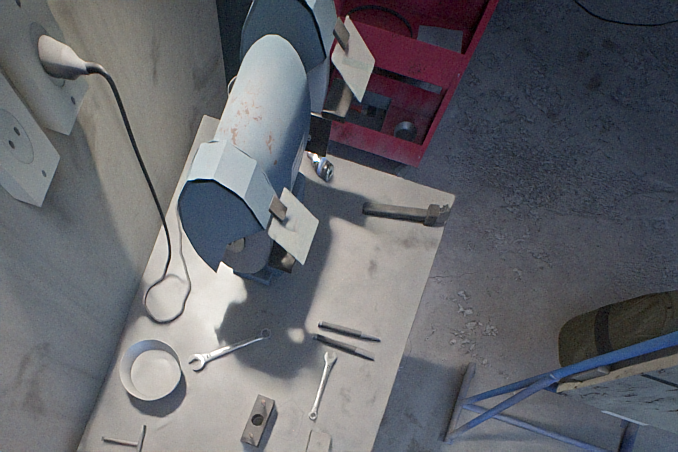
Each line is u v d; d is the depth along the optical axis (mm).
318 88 375
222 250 385
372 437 510
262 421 513
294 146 349
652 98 1444
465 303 1400
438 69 1015
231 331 521
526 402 1374
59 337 418
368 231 529
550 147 1435
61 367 440
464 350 1388
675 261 1403
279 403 514
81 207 384
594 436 1364
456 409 1344
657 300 1029
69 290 408
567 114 1443
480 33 911
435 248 526
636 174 1426
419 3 1047
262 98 305
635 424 1330
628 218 1415
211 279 526
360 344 519
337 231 529
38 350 393
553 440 1364
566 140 1437
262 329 509
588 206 1419
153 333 522
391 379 515
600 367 781
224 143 285
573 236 1412
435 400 1378
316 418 513
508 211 1421
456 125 1444
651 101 1444
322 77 363
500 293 1401
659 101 1443
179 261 529
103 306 480
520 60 1459
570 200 1421
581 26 1466
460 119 1446
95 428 515
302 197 458
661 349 682
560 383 916
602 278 1401
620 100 1445
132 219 478
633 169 1427
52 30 266
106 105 370
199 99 539
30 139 278
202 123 541
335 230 529
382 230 529
